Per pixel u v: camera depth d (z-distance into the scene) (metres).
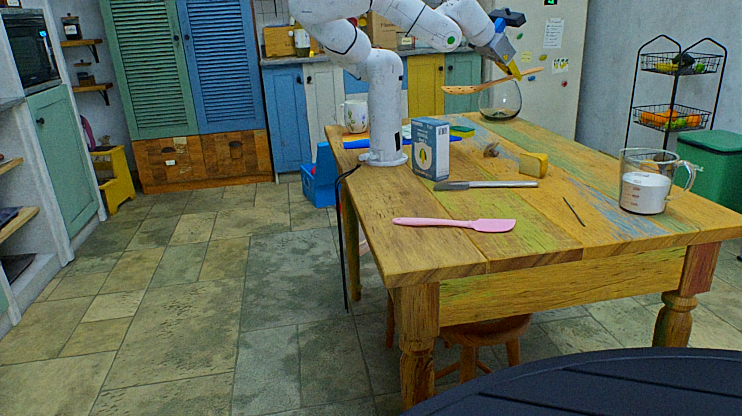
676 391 0.617
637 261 0.979
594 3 3.689
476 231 0.970
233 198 3.446
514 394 0.629
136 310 2.177
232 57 3.343
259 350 1.872
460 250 0.901
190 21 3.223
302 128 3.523
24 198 2.428
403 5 1.166
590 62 3.827
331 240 2.735
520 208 1.065
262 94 3.501
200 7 3.206
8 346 1.969
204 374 1.761
